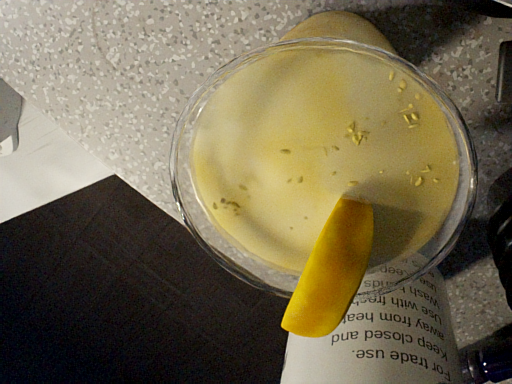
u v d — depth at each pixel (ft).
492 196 0.858
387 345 0.607
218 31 0.890
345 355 0.600
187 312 4.851
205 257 4.634
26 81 0.965
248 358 4.924
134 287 4.855
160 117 0.944
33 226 4.837
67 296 5.032
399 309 0.674
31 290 5.094
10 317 5.278
